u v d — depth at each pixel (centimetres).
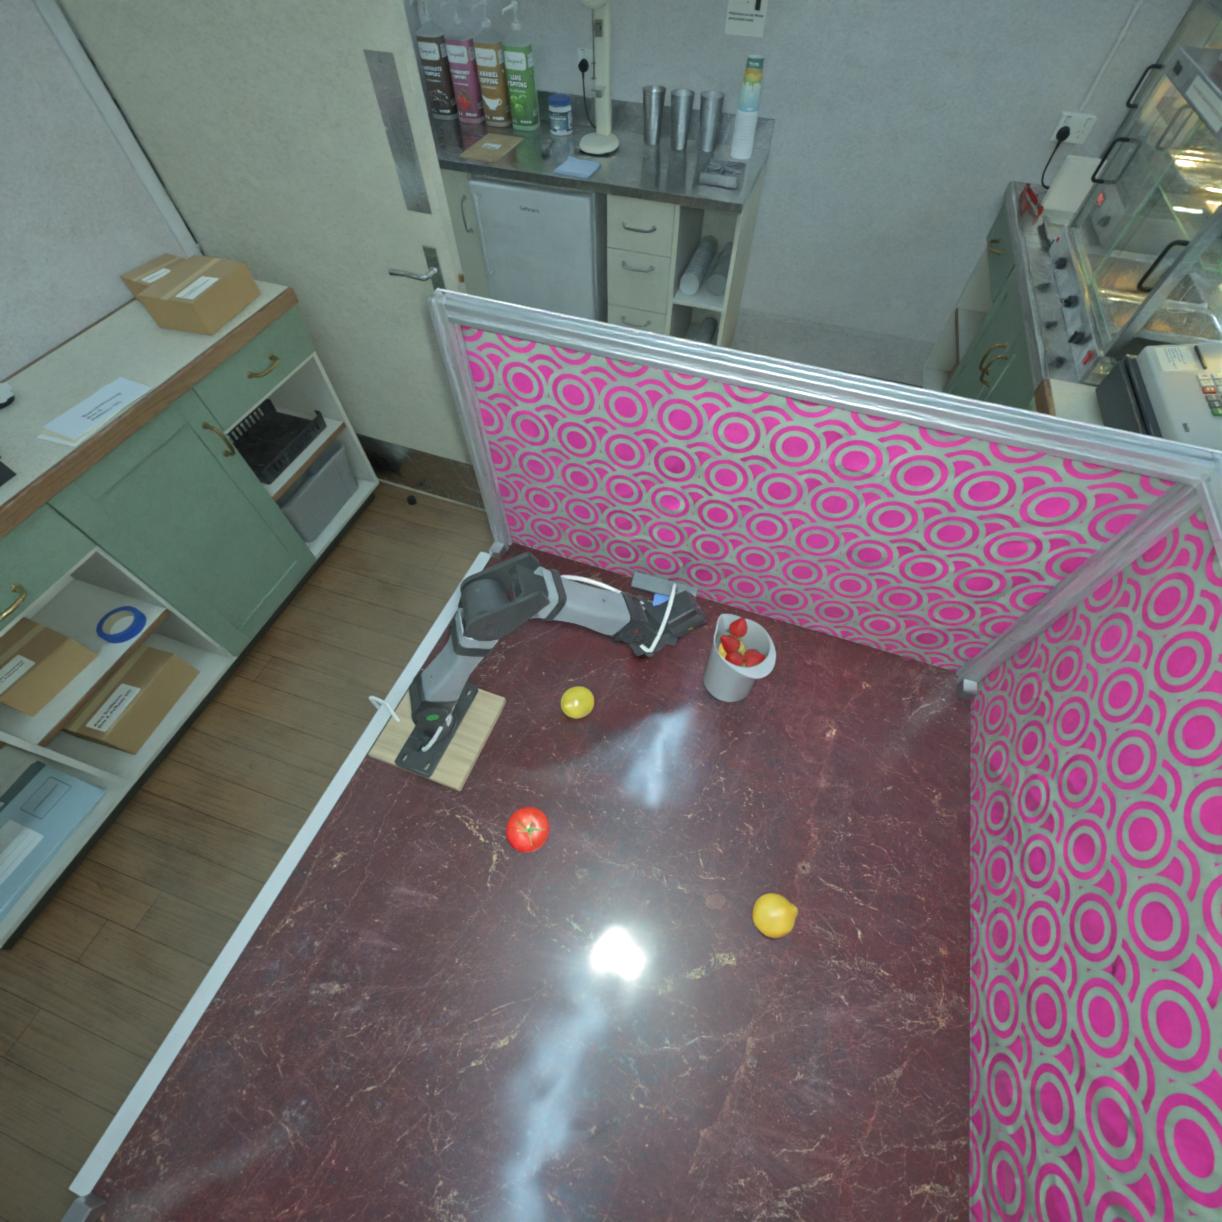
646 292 245.8
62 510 127.4
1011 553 85.4
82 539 132.9
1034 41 191.5
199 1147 72.4
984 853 89.8
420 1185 70.7
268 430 204.6
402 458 230.1
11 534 119.6
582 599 81.9
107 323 155.3
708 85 227.2
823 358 301.7
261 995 81.5
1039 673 89.8
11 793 159.1
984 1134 71.5
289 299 167.5
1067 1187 57.9
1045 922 72.1
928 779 100.6
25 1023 141.3
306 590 217.4
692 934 86.6
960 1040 79.7
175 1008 143.4
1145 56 186.6
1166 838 58.7
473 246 253.7
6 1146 128.6
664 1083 76.6
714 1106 75.3
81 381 140.5
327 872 90.8
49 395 137.1
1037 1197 61.0
